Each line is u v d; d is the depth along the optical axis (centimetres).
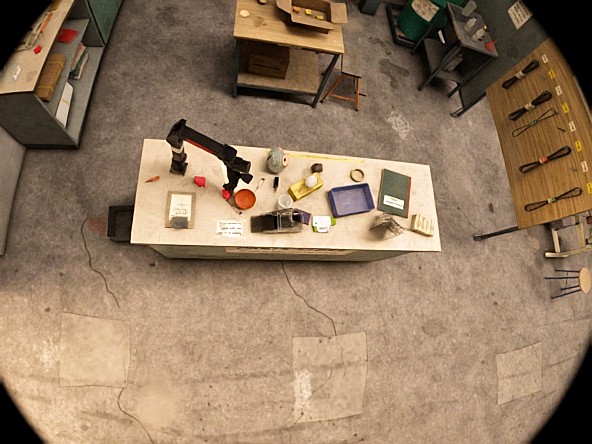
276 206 166.7
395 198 182.4
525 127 245.8
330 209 173.4
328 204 173.9
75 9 204.5
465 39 262.3
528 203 244.4
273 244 161.0
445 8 280.4
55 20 169.7
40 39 164.1
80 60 234.8
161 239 149.1
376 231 176.4
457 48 268.4
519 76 242.7
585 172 188.7
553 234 323.8
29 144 219.9
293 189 163.8
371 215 178.3
